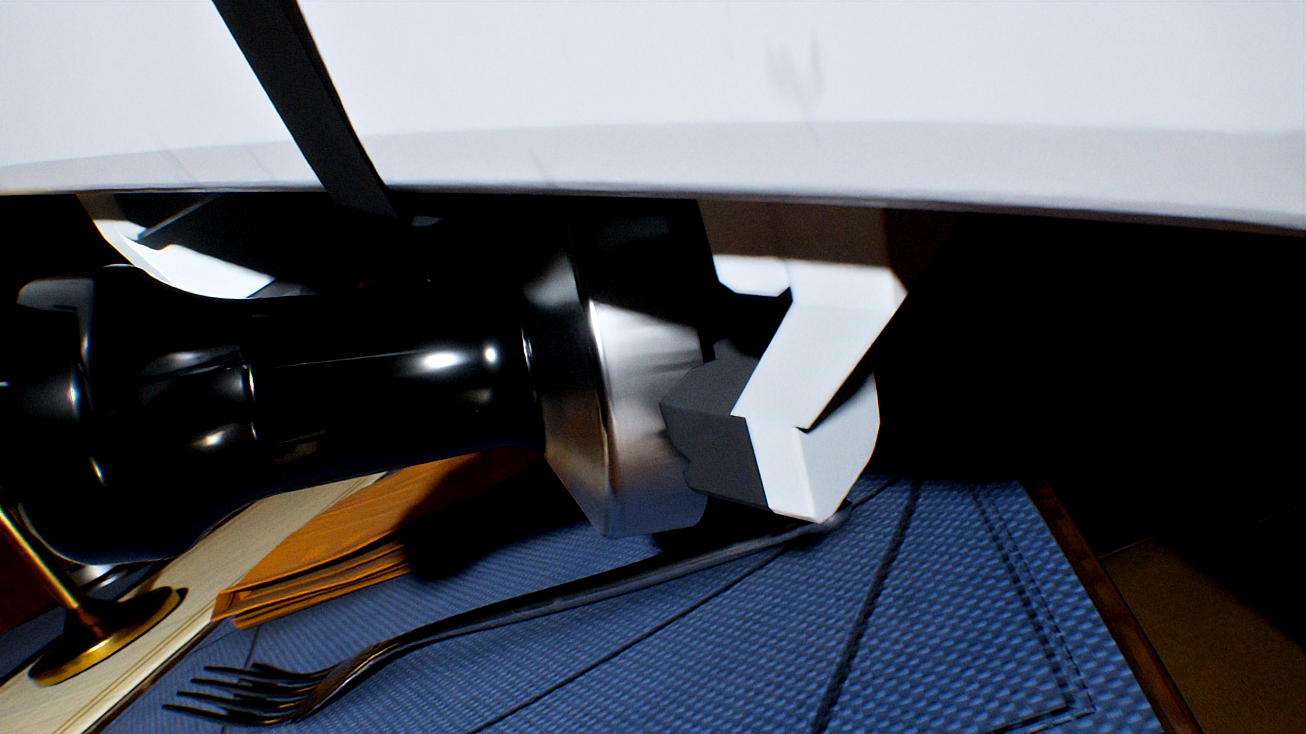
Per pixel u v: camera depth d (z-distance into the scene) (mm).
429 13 54
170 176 90
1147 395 1613
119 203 119
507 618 188
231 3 58
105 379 94
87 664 392
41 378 91
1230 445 414
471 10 52
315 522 374
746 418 80
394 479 397
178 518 103
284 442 104
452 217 2978
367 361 105
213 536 670
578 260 96
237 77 70
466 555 276
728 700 129
